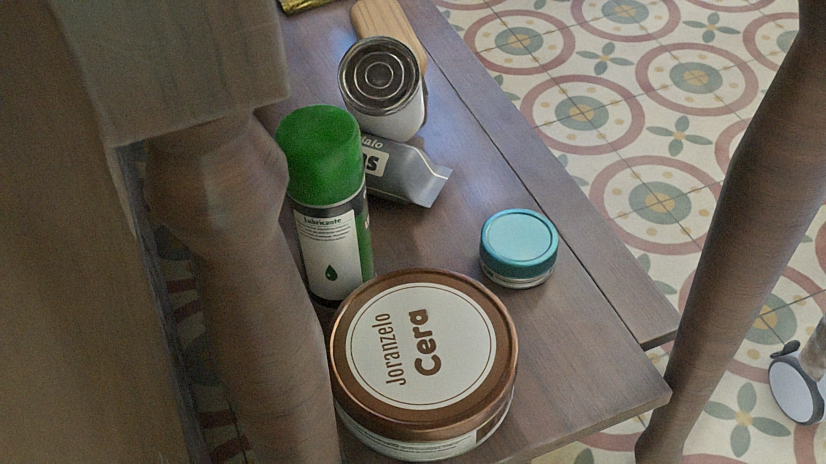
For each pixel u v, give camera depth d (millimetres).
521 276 708
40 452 281
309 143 586
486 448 622
